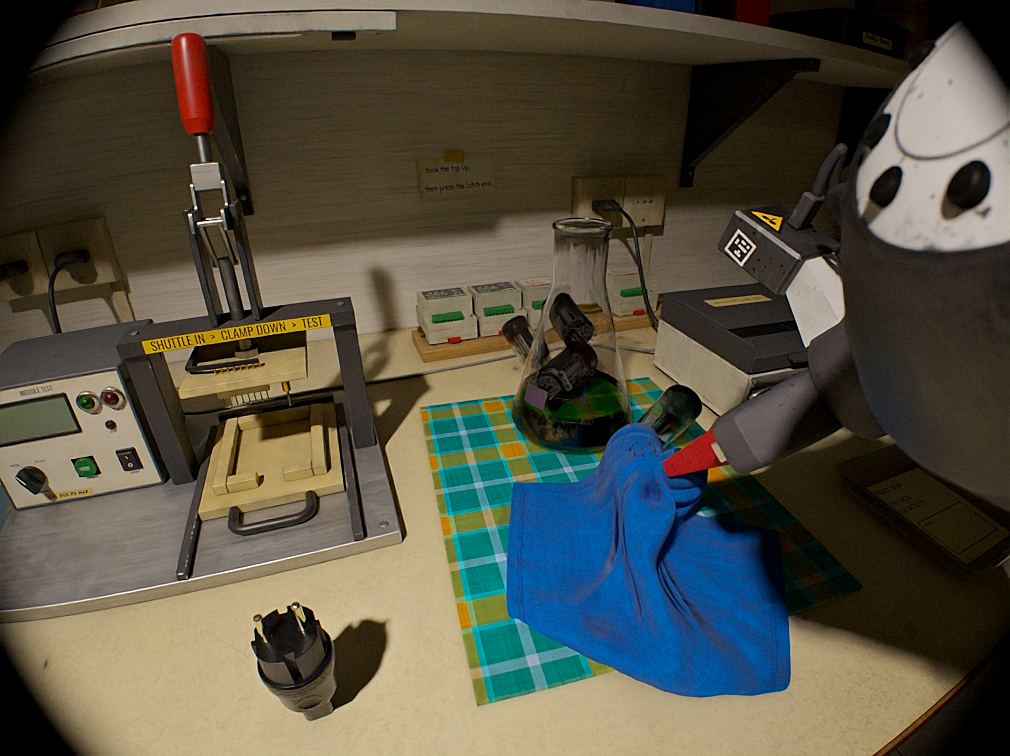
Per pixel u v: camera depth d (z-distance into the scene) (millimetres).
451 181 739
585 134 781
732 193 932
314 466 438
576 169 803
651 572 312
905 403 72
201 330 390
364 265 752
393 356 720
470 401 597
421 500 451
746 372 512
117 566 355
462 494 451
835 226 1071
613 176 814
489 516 427
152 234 627
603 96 763
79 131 540
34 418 375
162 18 334
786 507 438
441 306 711
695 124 809
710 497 446
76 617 324
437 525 424
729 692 284
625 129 801
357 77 635
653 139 826
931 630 315
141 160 584
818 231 240
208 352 433
